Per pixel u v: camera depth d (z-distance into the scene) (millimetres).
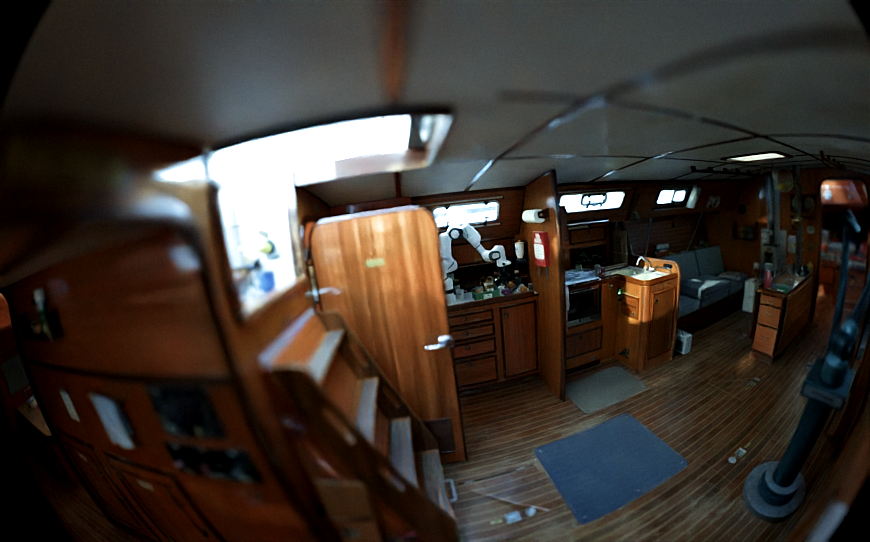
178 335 608
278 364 822
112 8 80
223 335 638
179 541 629
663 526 868
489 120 900
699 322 2744
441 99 686
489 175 2022
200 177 609
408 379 1633
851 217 469
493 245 2918
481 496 1427
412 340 1604
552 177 2012
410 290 1569
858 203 1432
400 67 451
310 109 600
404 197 2307
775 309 1666
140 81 223
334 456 864
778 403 1217
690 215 3694
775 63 254
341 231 1510
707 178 2808
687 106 688
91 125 225
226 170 1297
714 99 567
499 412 2268
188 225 546
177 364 612
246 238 1368
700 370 2077
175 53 213
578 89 638
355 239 1519
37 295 386
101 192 276
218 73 310
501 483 1510
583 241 3230
